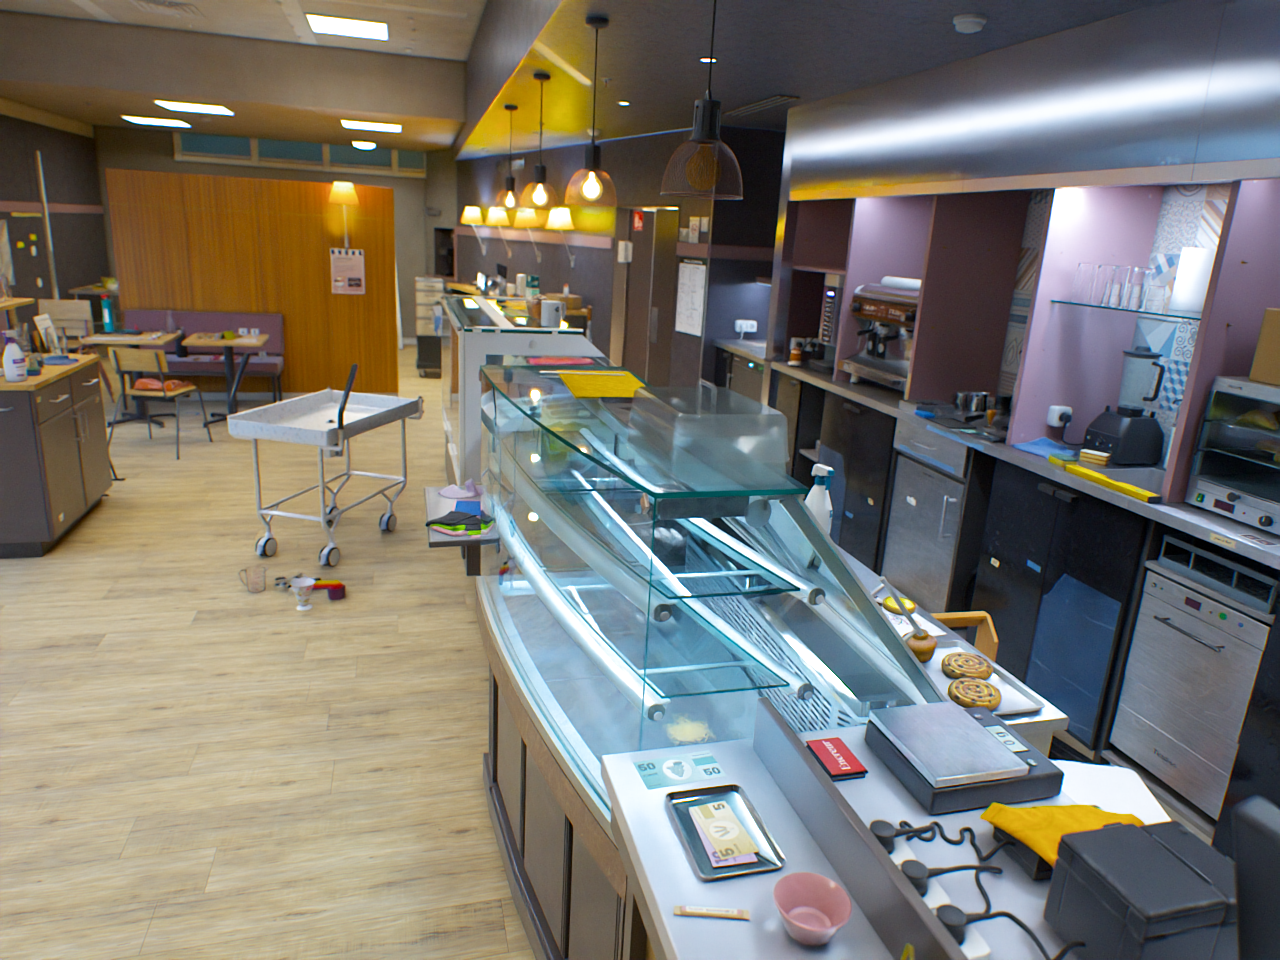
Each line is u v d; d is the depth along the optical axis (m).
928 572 4.073
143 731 3.048
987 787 1.358
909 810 1.360
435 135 9.869
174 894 2.334
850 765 1.441
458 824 2.671
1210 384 2.725
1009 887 1.207
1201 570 2.772
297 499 5.617
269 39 7.689
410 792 2.807
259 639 3.751
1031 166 3.280
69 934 2.187
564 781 1.795
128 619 3.862
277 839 2.561
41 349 5.203
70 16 7.216
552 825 2.045
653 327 7.454
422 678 3.510
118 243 7.801
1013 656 3.469
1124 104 2.846
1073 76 3.054
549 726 1.904
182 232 7.914
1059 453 3.429
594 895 1.823
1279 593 2.616
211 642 3.701
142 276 7.926
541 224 9.119
